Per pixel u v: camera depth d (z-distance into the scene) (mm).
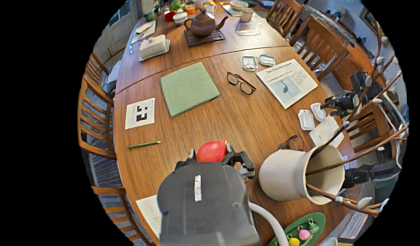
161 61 507
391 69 842
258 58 609
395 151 828
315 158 263
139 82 446
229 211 53
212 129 440
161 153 373
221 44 609
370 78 81
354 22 1179
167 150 382
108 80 678
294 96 556
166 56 523
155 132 393
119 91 408
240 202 58
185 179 76
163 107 432
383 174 194
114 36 966
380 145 118
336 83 1919
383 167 206
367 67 1206
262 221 349
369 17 682
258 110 500
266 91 542
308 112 544
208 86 494
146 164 345
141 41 526
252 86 506
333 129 544
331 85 1848
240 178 77
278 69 601
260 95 528
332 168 216
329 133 530
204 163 94
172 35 590
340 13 1247
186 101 453
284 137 479
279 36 751
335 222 362
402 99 721
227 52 592
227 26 692
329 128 540
